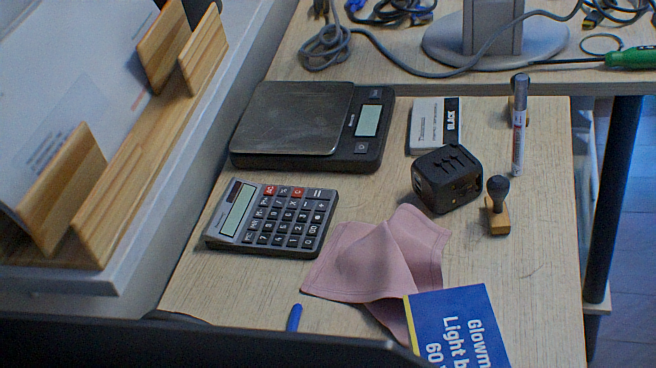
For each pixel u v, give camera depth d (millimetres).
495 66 978
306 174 882
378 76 1018
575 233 751
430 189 771
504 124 898
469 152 793
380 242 732
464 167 776
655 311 1524
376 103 931
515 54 982
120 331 416
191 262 799
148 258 777
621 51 937
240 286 762
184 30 608
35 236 432
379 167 864
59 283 451
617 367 1441
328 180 868
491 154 860
